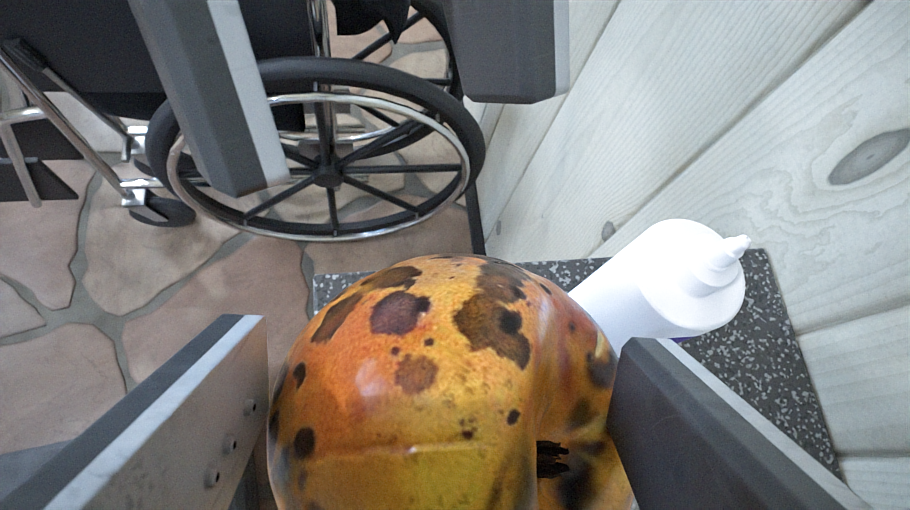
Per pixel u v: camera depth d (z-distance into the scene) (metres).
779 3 0.363
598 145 0.638
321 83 0.752
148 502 0.056
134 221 1.217
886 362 0.303
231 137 0.061
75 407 1.065
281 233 1.177
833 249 0.333
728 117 0.418
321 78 0.741
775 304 0.368
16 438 1.031
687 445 0.071
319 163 0.973
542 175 0.829
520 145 0.927
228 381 0.077
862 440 0.321
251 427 0.090
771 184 0.379
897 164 0.291
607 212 0.625
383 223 1.233
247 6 0.659
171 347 1.133
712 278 0.180
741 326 0.358
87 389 1.080
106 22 0.657
